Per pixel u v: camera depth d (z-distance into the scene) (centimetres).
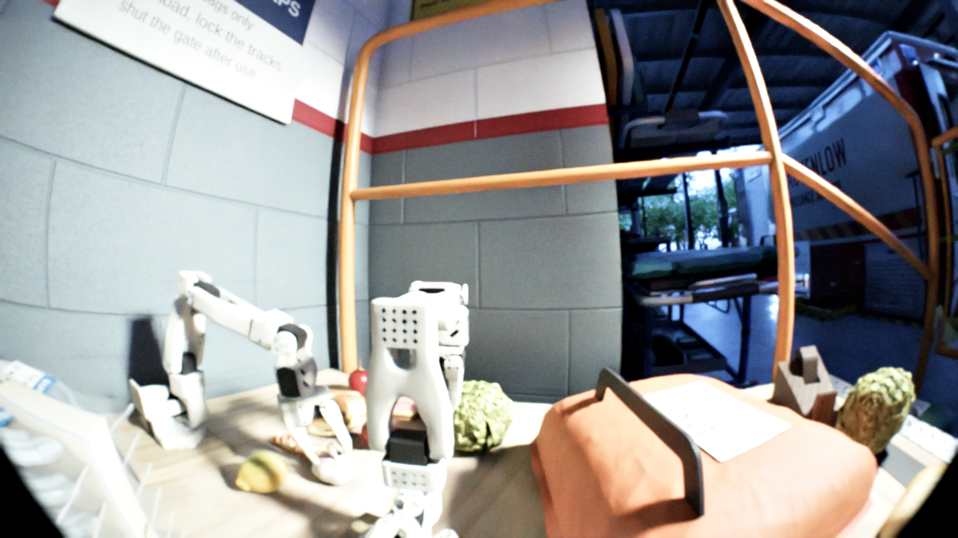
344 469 28.6
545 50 90.5
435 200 92.6
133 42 32.4
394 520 16.2
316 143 80.7
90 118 27.0
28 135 15.0
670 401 27.6
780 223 47.5
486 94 93.9
